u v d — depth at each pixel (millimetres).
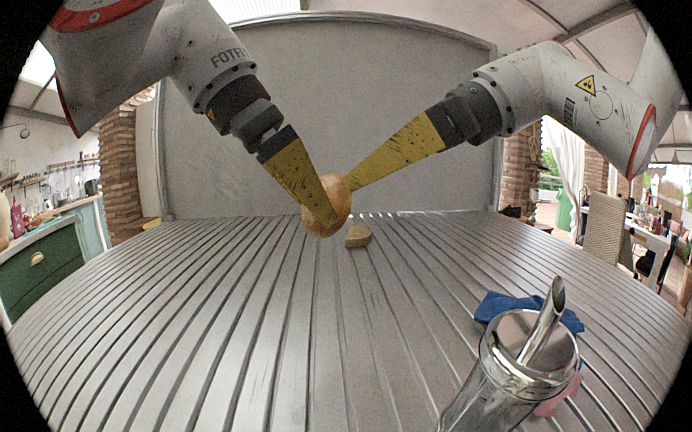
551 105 132
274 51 741
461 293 370
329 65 787
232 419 153
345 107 848
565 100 110
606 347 139
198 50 119
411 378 210
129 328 220
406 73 824
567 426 77
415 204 996
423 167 951
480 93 155
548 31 806
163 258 488
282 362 234
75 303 202
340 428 153
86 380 87
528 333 97
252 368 218
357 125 876
